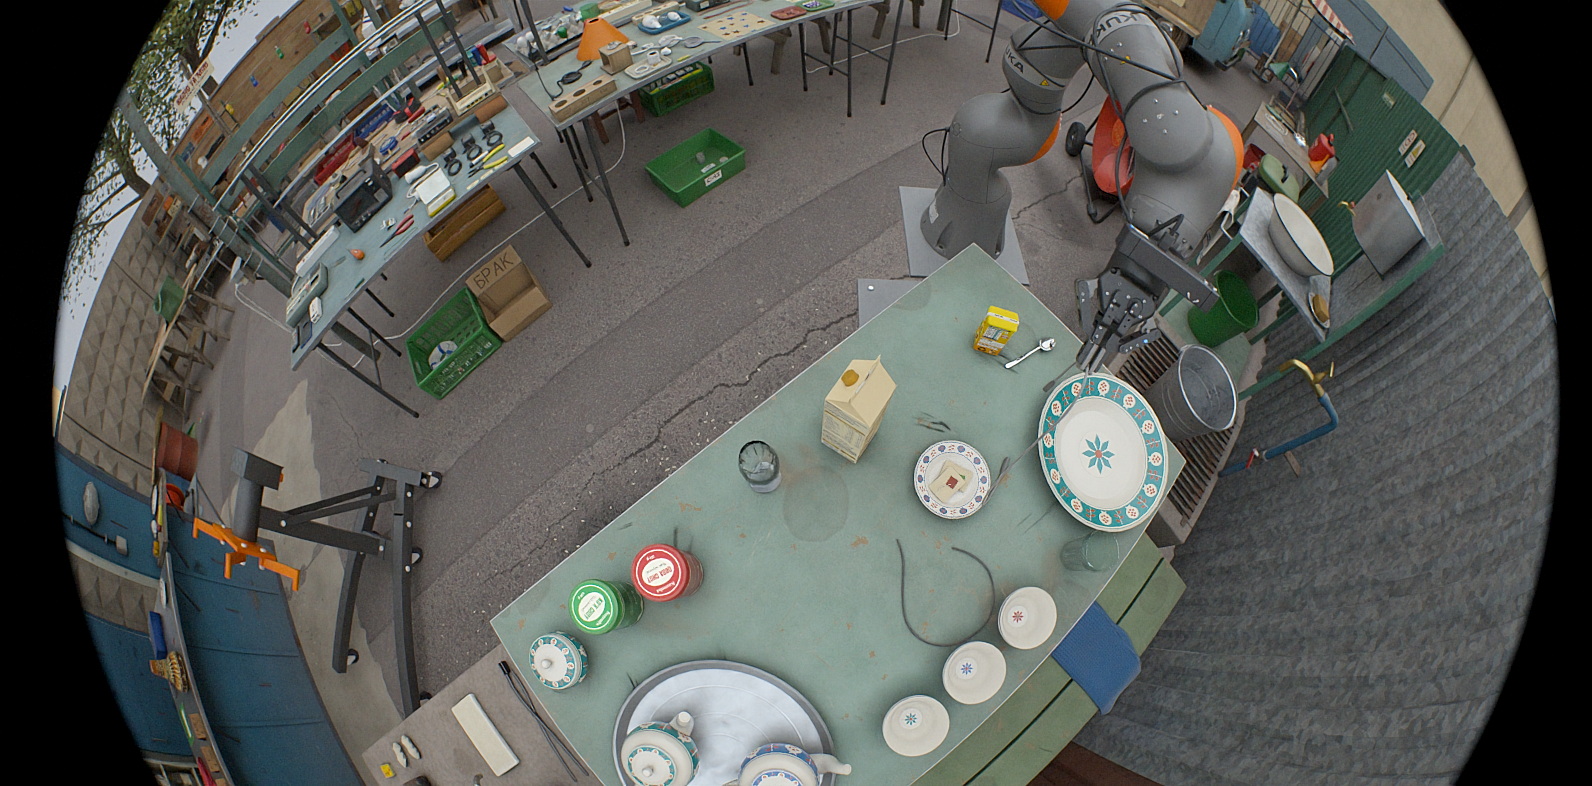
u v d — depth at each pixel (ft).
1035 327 3.030
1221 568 3.319
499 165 3.786
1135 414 2.693
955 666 2.220
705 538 2.551
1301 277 3.227
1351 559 1.660
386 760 2.156
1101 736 2.939
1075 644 3.159
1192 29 6.163
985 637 2.329
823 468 2.694
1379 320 2.425
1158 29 1.128
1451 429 0.906
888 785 2.021
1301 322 4.585
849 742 2.130
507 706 2.541
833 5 4.804
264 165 8.852
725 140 6.642
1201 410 3.944
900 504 2.616
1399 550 1.157
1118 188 1.337
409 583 4.232
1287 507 2.912
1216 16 7.240
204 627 1.817
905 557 2.508
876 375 2.039
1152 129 1.111
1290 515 2.739
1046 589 2.412
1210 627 2.822
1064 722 2.928
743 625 2.378
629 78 4.186
